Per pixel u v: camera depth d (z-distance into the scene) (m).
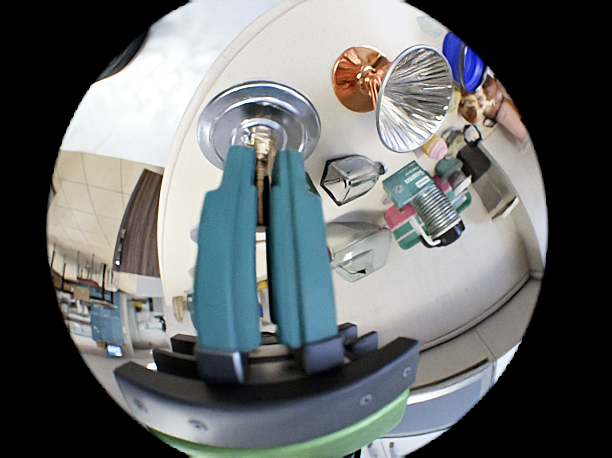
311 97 0.120
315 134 0.080
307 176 0.217
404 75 0.065
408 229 0.475
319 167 0.226
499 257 0.181
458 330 0.238
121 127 0.105
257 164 0.069
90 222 0.509
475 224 0.284
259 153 0.068
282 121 0.068
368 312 0.537
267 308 0.960
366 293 0.564
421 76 0.053
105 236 0.784
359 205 0.397
